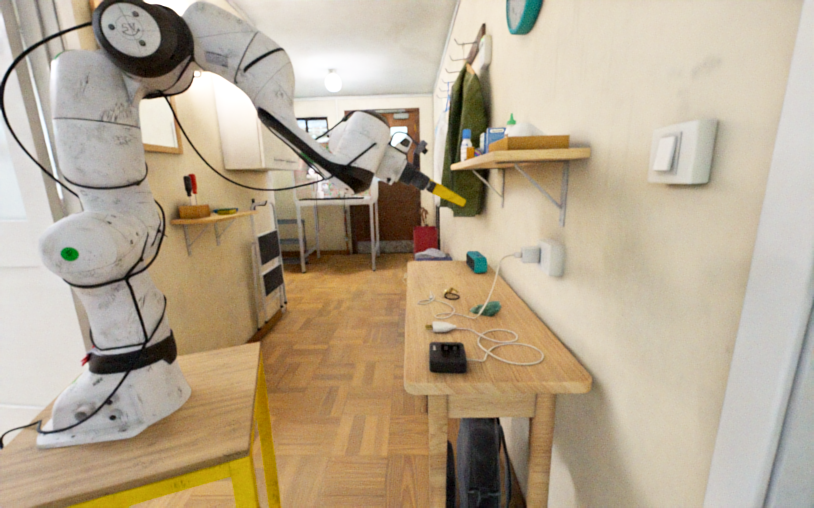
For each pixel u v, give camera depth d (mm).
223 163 2029
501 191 1292
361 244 5145
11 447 559
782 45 317
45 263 475
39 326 1298
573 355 746
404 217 5048
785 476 327
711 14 390
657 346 488
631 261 542
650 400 505
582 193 692
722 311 385
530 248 832
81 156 511
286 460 1375
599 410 646
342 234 5121
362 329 2561
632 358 545
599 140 625
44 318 1287
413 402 1709
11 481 493
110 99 520
